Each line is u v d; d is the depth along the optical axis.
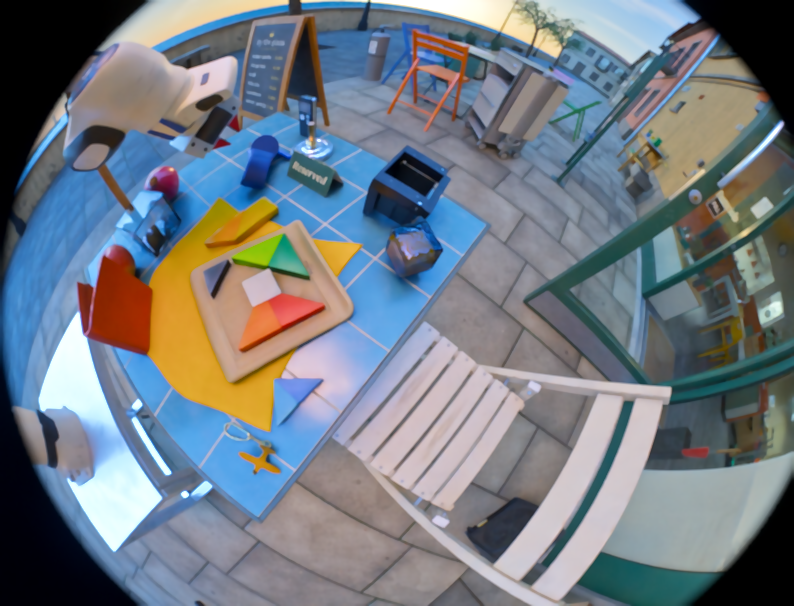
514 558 0.247
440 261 0.382
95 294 0.124
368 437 0.490
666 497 0.529
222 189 0.336
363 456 0.472
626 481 0.244
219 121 0.192
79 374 0.174
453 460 0.511
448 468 0.501
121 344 0.166
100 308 0.132
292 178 0.375
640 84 0.768
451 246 0.398
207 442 0.213
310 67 0.963
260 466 0.215
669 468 1.176
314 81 1.080
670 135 2.078
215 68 0.120
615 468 0.277
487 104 1.489
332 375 0.288
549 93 1.115
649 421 0.292
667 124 2.248
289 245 0.305
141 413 0.564
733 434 1.994
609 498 0.242
